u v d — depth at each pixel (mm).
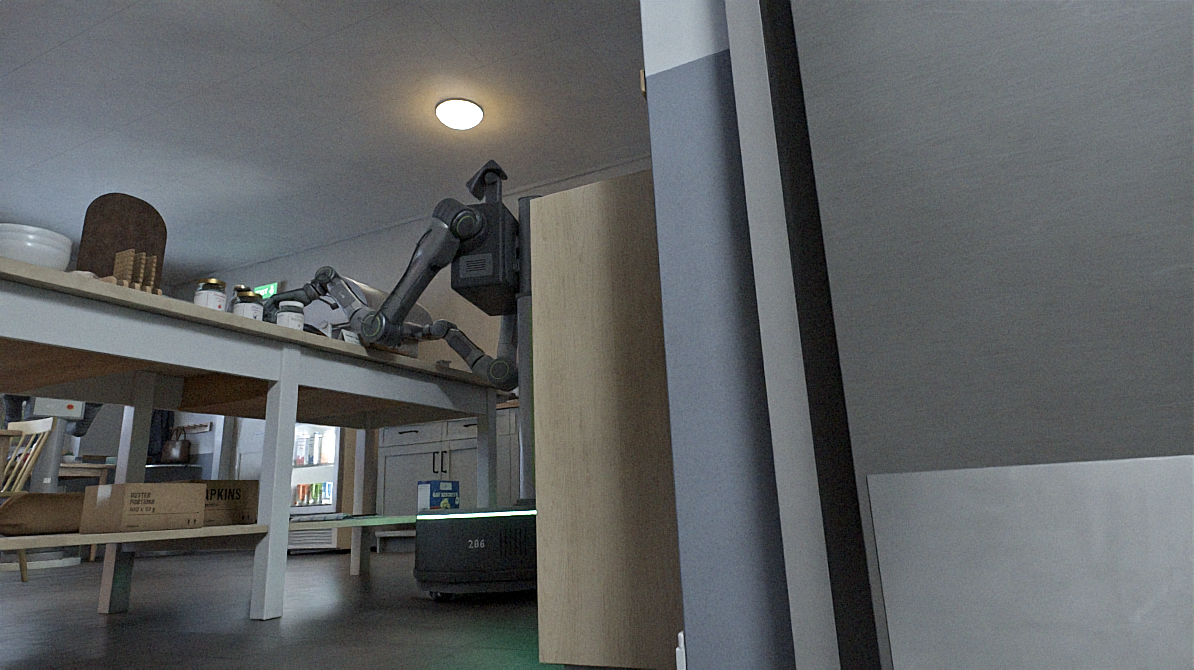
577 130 4518
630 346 1108
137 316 1576
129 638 1559
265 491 1832
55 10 3258
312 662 1209
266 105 4083
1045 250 659
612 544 1050
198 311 1664
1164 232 616
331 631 1521
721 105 947
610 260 1158
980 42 727
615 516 1058
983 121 710
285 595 2273
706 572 822
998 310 668
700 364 881
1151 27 653
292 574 3098
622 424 1085
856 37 796
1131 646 569
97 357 1538
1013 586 616
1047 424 630
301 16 3372
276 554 1798
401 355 2368
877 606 667
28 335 1375
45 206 5227
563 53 3741
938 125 731
